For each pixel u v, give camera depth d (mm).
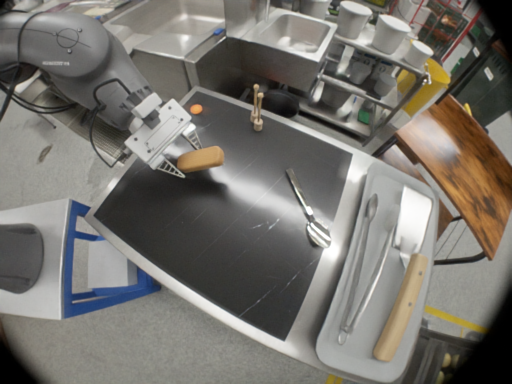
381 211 365
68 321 898
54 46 169
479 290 899
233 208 376
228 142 445
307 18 787
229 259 334
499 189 491
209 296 305
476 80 1297
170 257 334
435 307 905
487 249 400
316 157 426
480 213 456
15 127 1668
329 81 1182
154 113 244
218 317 291
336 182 398
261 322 286
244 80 912
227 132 458
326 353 249
